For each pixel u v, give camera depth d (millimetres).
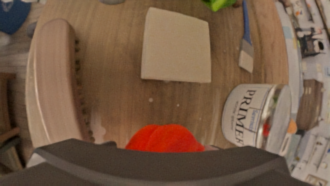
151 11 123
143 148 94
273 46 210
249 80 215
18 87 656
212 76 183
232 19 197
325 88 605
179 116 169
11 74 560
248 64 199
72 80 95
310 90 763
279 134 112
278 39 190
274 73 216
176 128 107
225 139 201
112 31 137
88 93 133
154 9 124
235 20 200
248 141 131
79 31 124
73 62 100
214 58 183
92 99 135
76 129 92
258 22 244
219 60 186
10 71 595
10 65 589
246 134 134
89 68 132
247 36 199
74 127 91
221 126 190
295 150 823
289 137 435
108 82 140
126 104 147
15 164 449
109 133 142
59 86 86
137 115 152
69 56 90
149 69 127
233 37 197
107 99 140
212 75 182
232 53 196
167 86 161
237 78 202
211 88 183
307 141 823
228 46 193
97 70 135
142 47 150
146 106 155
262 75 255
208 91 181
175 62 135
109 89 141
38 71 77
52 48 81
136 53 148
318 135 584
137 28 146
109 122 142
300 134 843
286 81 180
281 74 194
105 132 141
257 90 143
